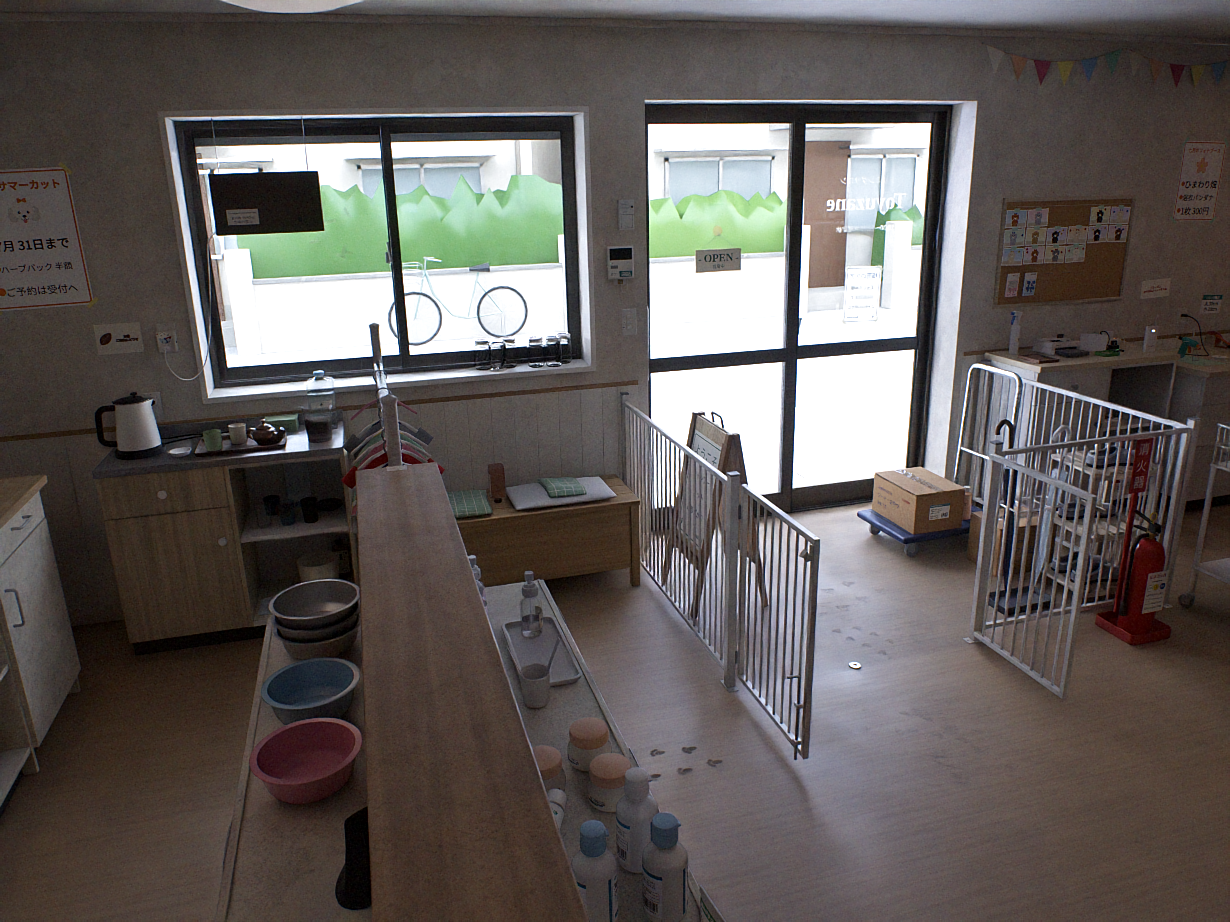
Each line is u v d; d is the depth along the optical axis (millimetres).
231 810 2616
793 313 4502
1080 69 4346
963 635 3501
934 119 4455
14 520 2799
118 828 2547
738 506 2981
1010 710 3002
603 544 3920
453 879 617
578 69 3702
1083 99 4398
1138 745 2794
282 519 3650
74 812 2617
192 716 3094
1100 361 4368
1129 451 3414
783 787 2658
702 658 3391
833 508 4879
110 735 2992
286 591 1419
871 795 2611
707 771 2741
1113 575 3731
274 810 1045
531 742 1163
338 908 899
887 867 2334
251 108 3411
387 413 1557
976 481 4780
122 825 2559
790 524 2632
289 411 3766
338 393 3805
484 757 749
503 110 3655
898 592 3879
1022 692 3104
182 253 3476
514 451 4094
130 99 3290
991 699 3069
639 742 2893
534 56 3640
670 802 2608
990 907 2193
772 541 2784
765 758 2795
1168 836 2404
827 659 3358
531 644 1407
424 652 921
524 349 4154
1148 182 4643
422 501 1362
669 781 2700
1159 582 3355
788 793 2631
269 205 3540
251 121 3573
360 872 911
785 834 2466
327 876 941
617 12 3537
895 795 2608
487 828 665
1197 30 4235
